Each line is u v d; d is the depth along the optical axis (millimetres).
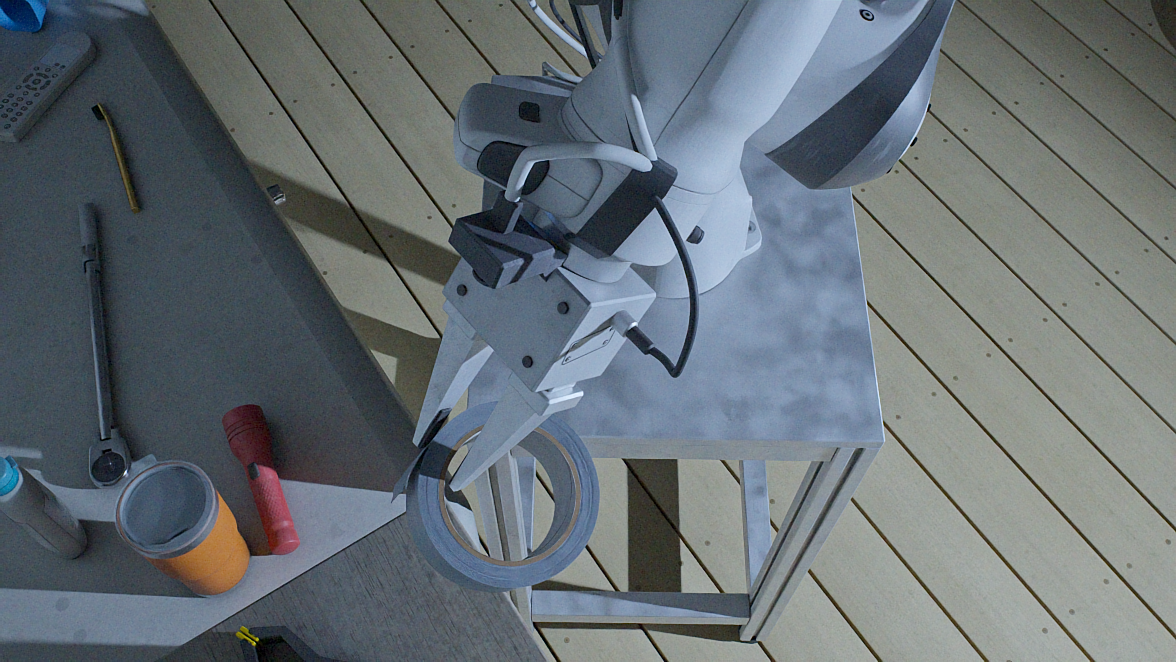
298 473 1183
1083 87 2248
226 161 1402
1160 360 1927
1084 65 2279
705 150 510
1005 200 2100
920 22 582
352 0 2349
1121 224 2075
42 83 1430
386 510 1163
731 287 1103
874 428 1026
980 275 2013
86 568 1127
